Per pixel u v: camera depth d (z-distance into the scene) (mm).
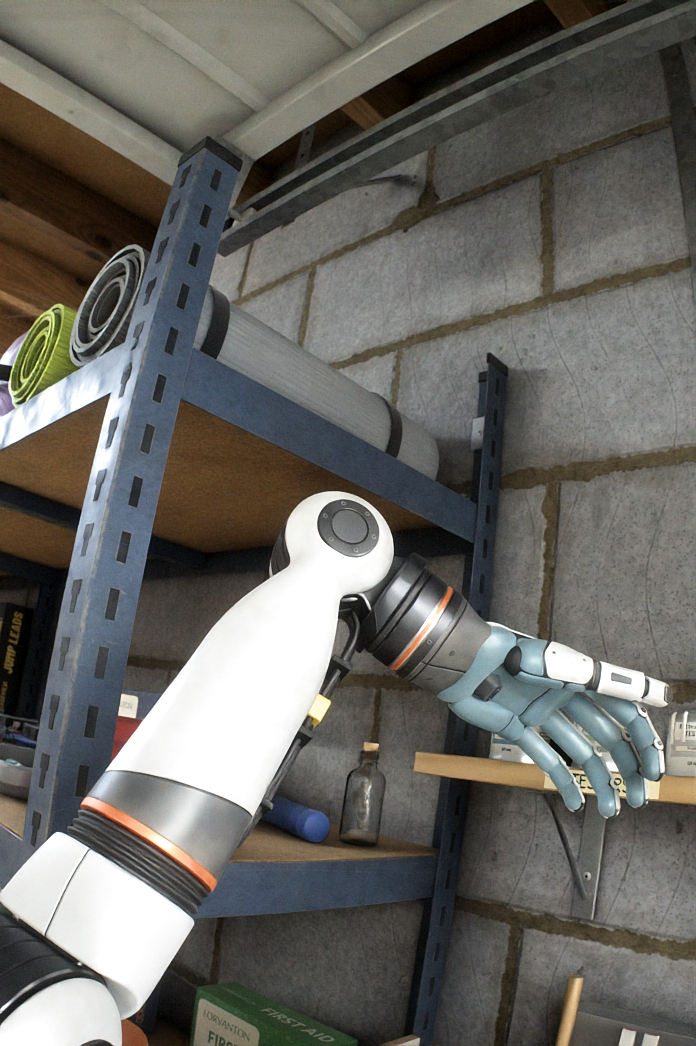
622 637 669
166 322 514
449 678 435
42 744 445
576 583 720
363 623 431
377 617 416
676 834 574
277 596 390
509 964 638
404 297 1030
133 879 290
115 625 465
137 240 1709
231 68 836
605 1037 518
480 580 771
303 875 561
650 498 688
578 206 850
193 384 530
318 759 892
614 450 731
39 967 250
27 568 1500
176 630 1187
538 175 912
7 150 1457
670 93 786
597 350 778
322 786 875
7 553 1463
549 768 465
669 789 448
